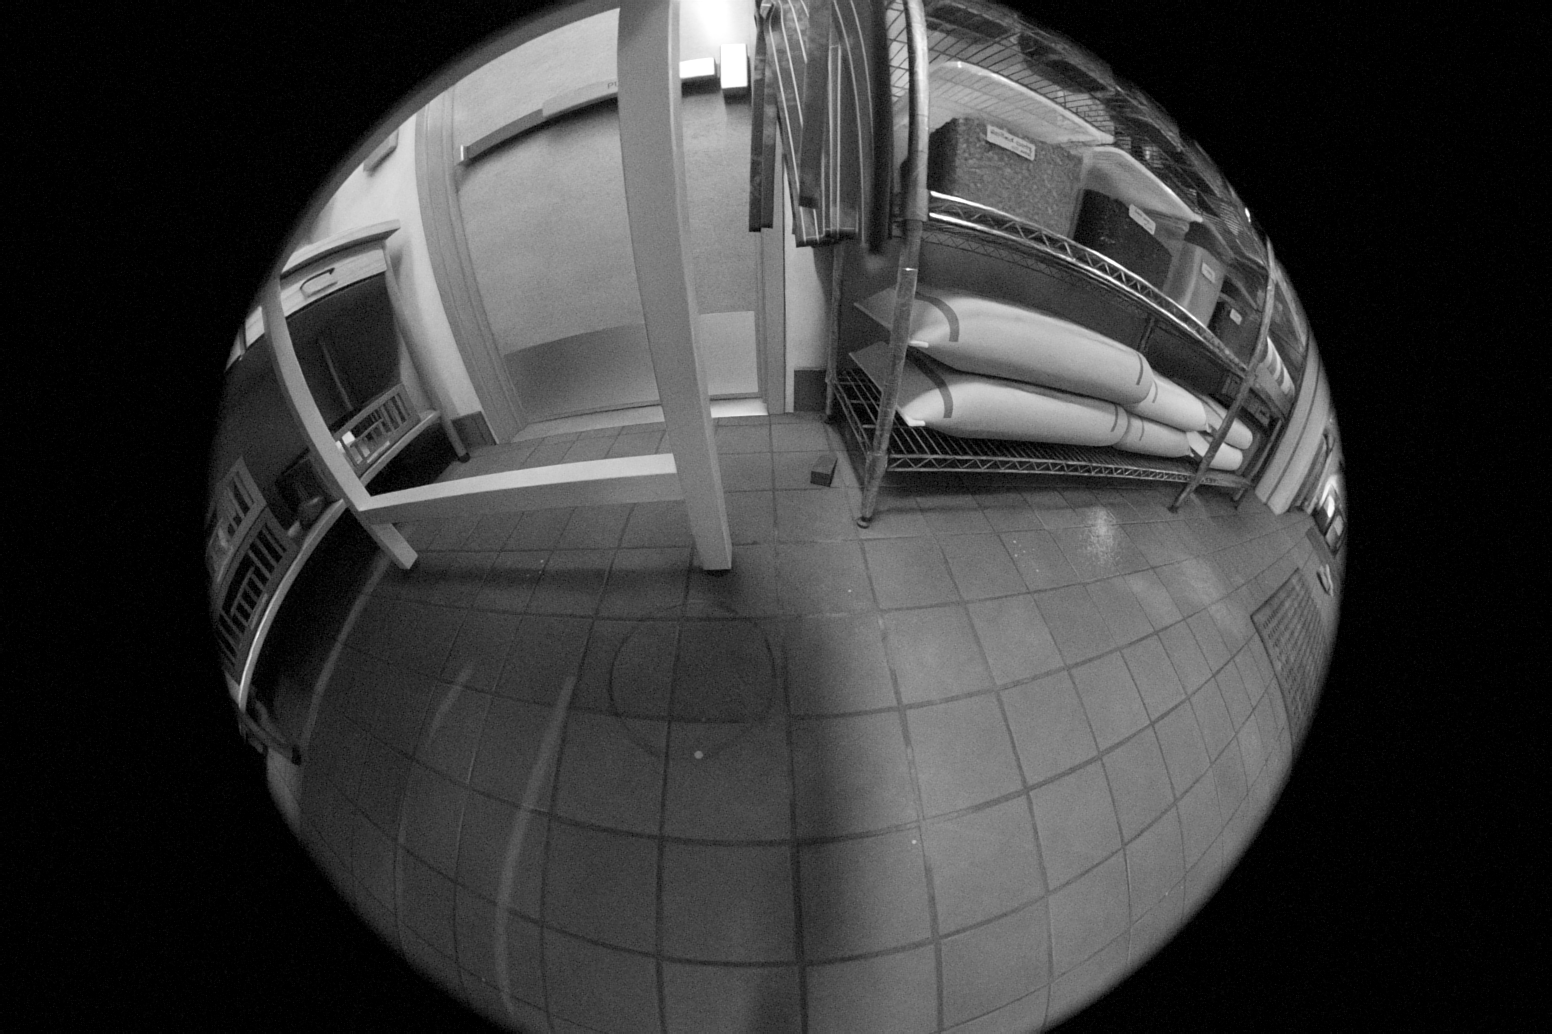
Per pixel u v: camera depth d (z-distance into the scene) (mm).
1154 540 584
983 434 531
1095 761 288
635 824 292
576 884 223
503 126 313
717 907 226
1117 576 521
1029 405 482
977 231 416
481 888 178
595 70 279
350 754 227
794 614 514
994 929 166
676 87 128
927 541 615
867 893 234
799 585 553
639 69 99
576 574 570
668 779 337
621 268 742
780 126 312
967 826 275
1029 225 256
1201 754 210
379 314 531
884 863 258
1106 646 414
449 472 884
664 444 892
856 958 174
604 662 450
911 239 295
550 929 168
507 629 478
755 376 1022
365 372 648
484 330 757
